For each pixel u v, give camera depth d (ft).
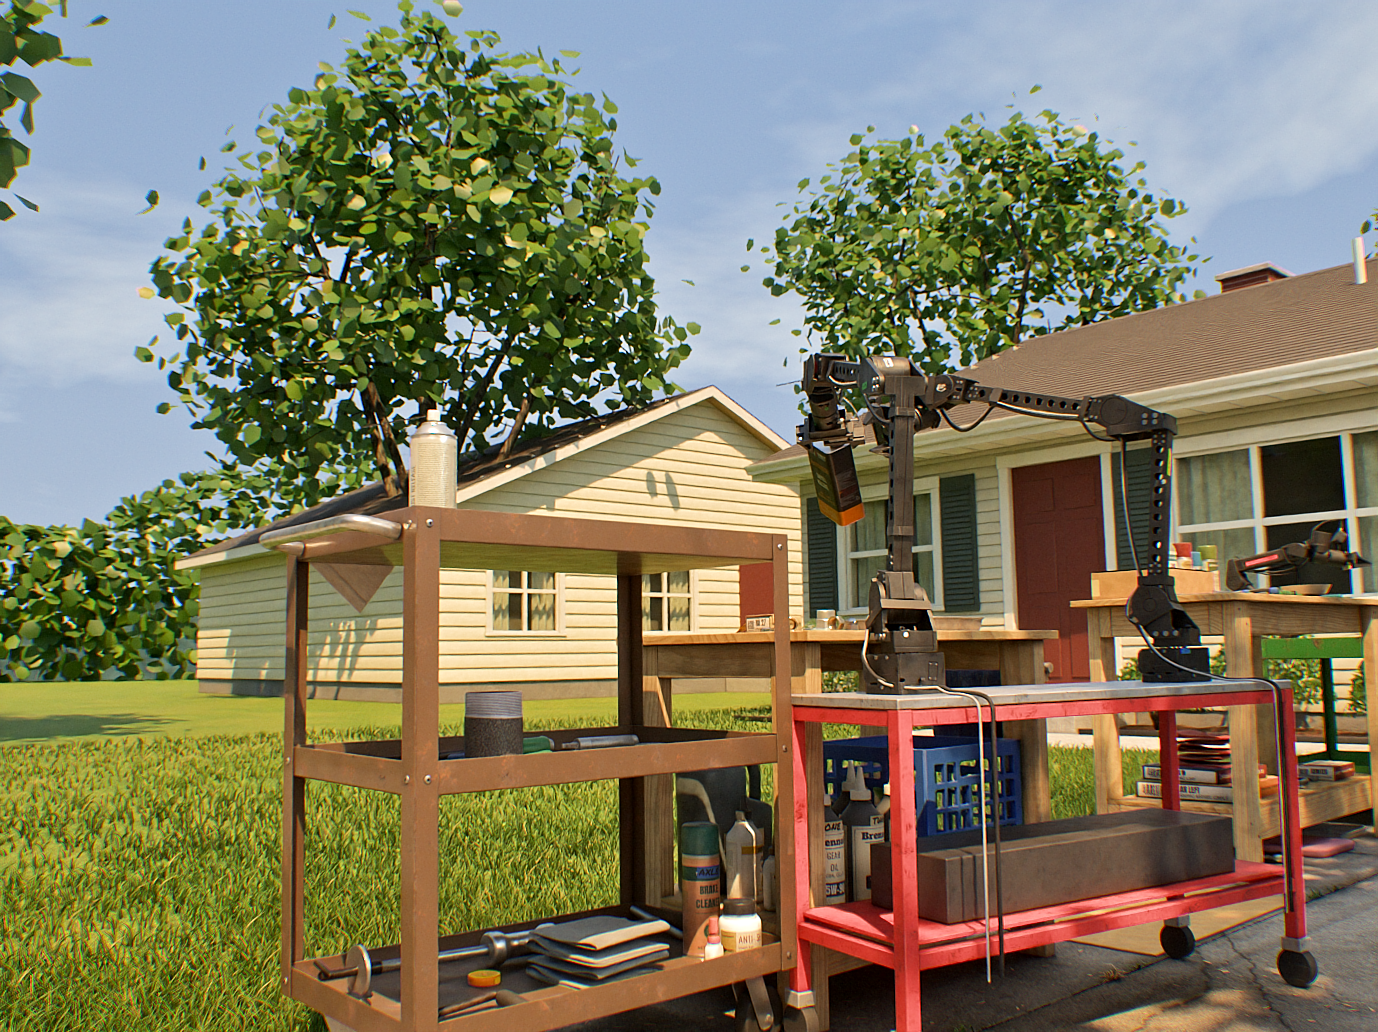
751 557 6.304
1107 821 7.083
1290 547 14.164
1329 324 30.578
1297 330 31.333
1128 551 31.044
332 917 8.914
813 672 6.719
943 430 33.924
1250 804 10.225
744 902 6.254
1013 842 6.398
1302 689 27.518
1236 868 7.189
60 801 17.571
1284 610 11.360
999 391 8.340
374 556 5.809
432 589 5.032
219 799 17.027
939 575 35.761
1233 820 10.252
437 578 5.053
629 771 5.635
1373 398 26.716
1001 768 8.041
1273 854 11.135
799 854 6.340
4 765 23.627
